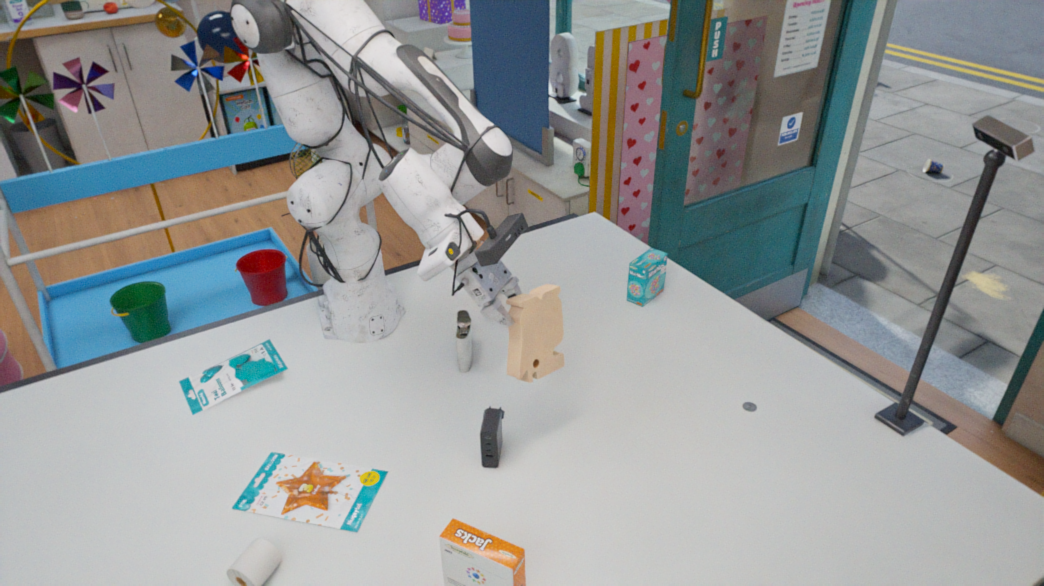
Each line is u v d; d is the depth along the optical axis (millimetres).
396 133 4624
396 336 1561
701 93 2094
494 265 1182
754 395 1385
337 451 1279
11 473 1248
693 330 1563
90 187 2085
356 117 4917
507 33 3174
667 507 1164
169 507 1180
